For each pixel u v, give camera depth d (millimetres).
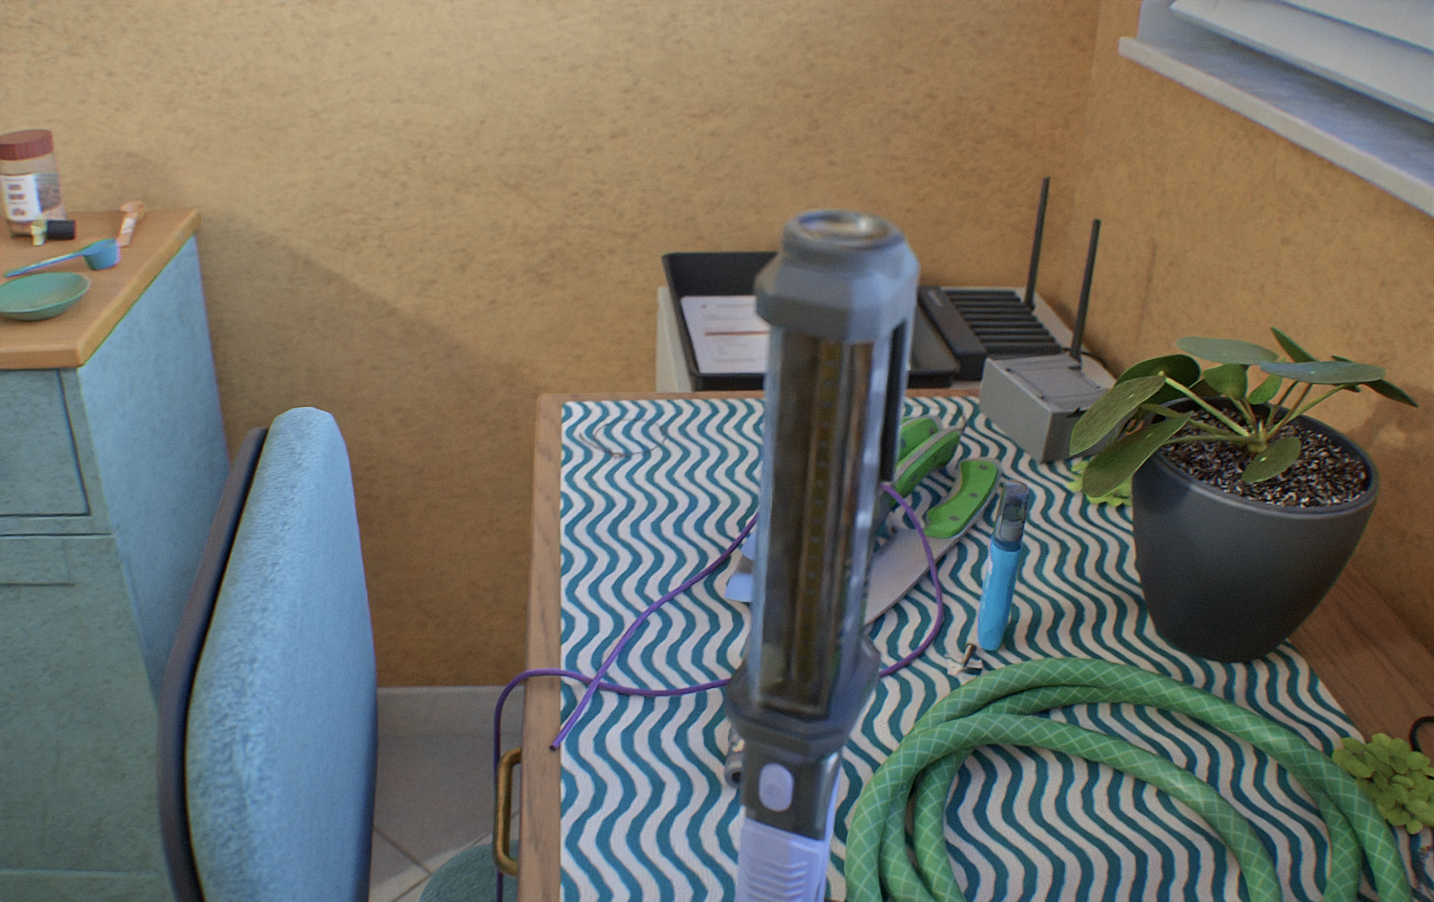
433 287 1453
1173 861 599
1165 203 1234
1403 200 814
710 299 1412
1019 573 833
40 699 1201
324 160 1367
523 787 641
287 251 1413
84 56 1277
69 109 1303
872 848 577
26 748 1230
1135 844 610
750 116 1393
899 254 357
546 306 1480
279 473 623
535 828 614
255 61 1304
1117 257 1359
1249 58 1207
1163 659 750
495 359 1506
